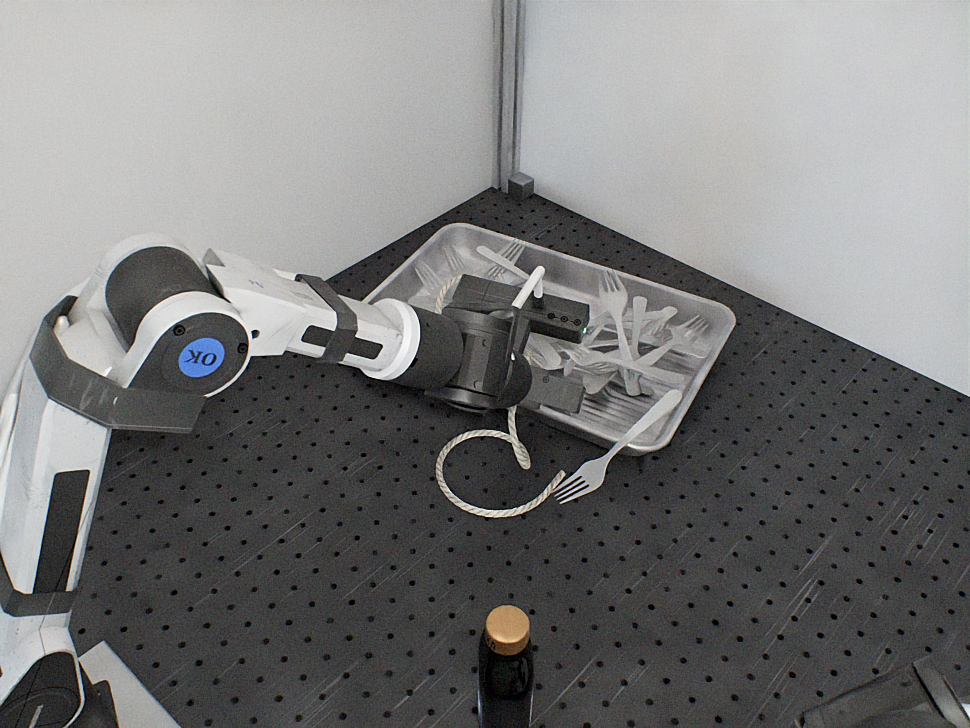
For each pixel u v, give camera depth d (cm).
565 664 78.2
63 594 57.8
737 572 85.4
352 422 99.7
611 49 113.6
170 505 90.8
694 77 107.5
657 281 119.6
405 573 85.0
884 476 94.5
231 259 56.1
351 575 84.7
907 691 43.3
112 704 73.1
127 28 83.5
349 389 103.6
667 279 119.9
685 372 106.1
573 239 126.7
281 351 56.8
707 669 77.9
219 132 96.2
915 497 92.4
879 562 86.4
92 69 82.8
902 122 93.5
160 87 88.7
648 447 91.8
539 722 74.2
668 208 119.9
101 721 68.2
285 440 97.5
